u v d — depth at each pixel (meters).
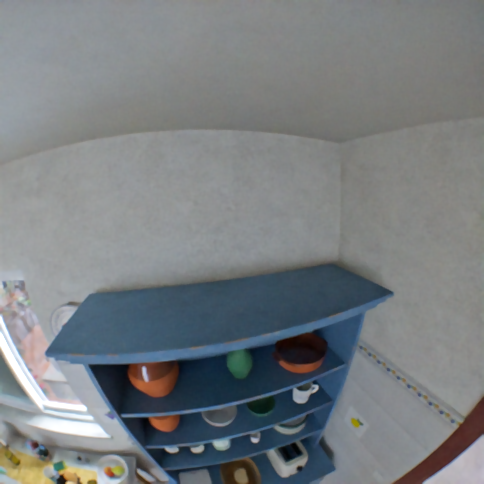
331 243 0.839
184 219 0.654
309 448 0.840
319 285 0.628
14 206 0.449
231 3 0.127
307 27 0.163
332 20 0.141
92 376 0.384
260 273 0.771
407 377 0.477
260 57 0.242
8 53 0.068
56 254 0.541
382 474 0.420
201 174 0.638
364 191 0.677
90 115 0.347
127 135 0.541
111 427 0.727
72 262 0.566
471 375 0.264
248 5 0.131
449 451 0.213
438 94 0.223
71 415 0.748
